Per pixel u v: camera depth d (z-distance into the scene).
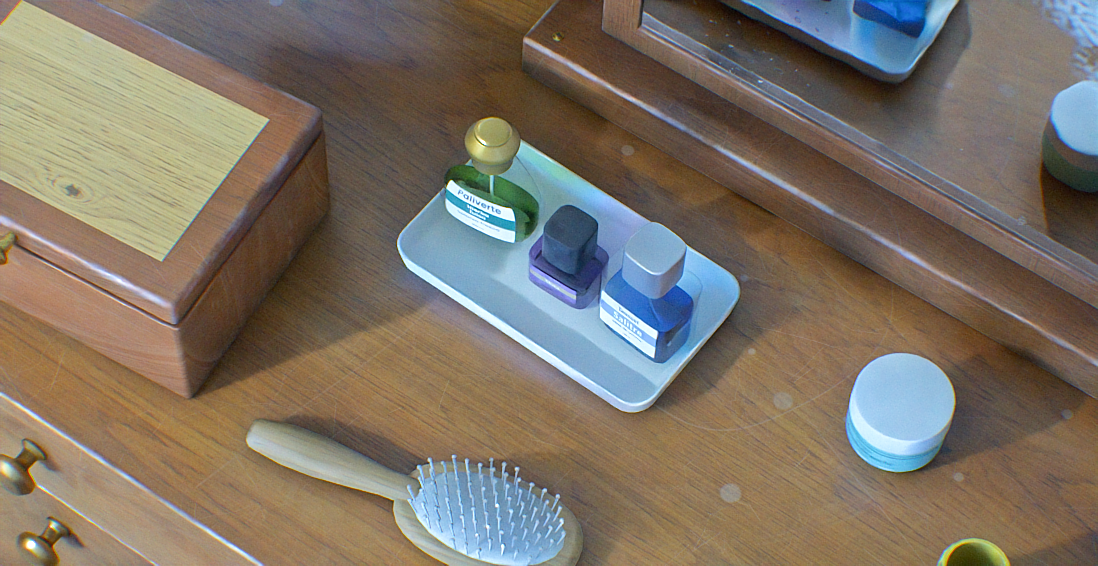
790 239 1.701
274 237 1.629
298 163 1.614
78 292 1.580
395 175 1.717
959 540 1.591
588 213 1.703
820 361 1.654
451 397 1.632
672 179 1.723
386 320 1.660
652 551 1.581
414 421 1.623
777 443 1.623
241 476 1.599
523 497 1.579
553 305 1.667
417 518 1.572
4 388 1.625
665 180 1.722
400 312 1.663
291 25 1.779
